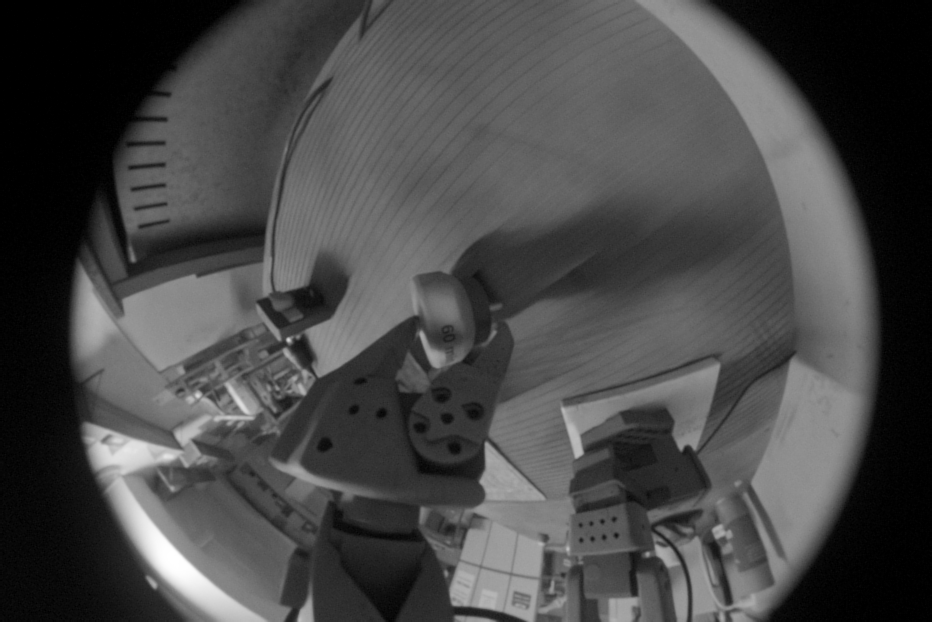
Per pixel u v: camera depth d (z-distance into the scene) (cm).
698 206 6.4
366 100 8.6
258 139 10.8
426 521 237.1
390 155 10.7
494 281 13.1
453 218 11.9
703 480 6.4
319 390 5.1
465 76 6.9
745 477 11.7
